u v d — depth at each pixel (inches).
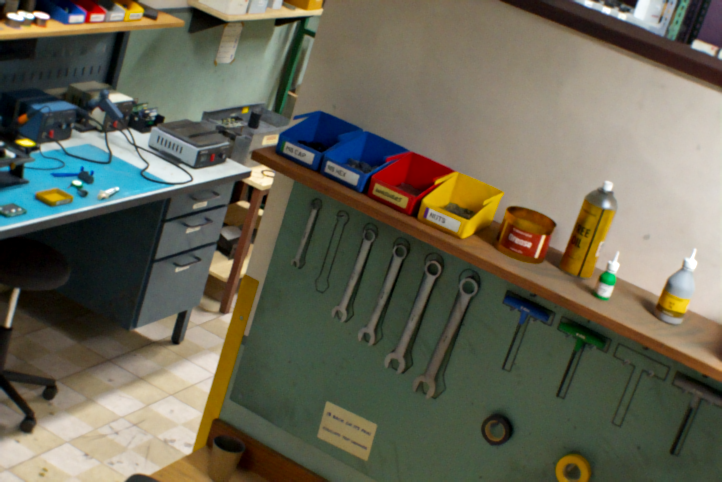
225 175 216.15
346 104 120.59
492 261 106.46
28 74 212.33
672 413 110.90
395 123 118.76
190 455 129.42
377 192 111.23
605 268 112.33
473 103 115.23
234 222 272.39
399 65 117.72
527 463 117.35
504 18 112.84
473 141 115.77
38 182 190.73
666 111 108.06
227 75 263.85
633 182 110.15
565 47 110.91
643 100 108.75
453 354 118.87
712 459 110.01
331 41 120.28
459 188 114.95
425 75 116.79
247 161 244.07
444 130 116.80
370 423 123.64
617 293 108.15
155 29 237.60
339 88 120.65
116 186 197.95
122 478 189.96
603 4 293.78
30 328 221.66
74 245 216.16
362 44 118.98
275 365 127.26
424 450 121.63
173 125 216.18
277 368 127.21
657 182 109.28
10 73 208.66
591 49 109.98
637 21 289.19
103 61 227.20
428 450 121.45
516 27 112.50
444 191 113.50
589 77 110.41
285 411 127.56
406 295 120.01
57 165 198.72
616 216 111.23
